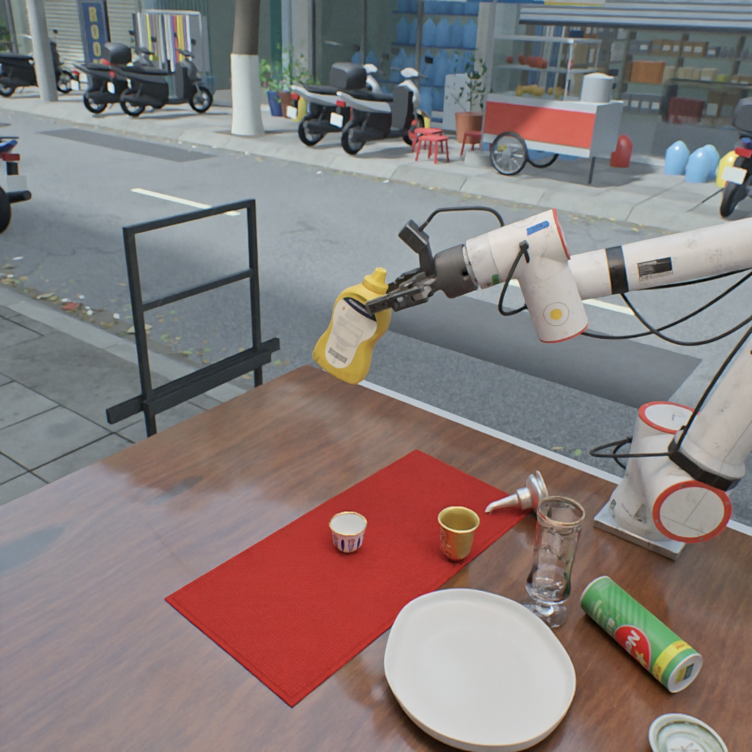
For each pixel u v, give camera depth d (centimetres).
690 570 128.4
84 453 313.9
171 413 346.8
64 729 96.1
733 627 116.6
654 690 105.0
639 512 133.9
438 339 466.9
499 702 101.4
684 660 101.8
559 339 112.0
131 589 119.5
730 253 113.0
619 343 471.2
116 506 139.1
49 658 106.4
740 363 109.0
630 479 134.2
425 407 179.0
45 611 114.6
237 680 104.1
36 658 106.3
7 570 122.5
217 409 173.9
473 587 122.7
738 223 113.8
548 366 436.2
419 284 112.5
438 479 150.3
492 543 133.1
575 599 121.0
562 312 110.2
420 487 147.5
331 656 108.1
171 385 250.3
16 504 138.6
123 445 320.6
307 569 124.8
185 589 119.5
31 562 124.4
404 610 112.8
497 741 95.0
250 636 111.0
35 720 97.2
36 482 293.7
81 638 110.0
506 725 97.9
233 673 105.1
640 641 106.5
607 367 437.9
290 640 110.6
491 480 151.2
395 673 104.5
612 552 132.0
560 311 110.1
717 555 132.3
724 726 100.0
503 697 102.2
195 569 124.3
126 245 218.5
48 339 417.9
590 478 153.1
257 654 108.0
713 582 125.8
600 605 112.8
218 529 134.0
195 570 124.1
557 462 158.2
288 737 96.2
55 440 322.0
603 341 473.2
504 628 113.4
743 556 132.3
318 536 132.7
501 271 109.1
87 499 140.7
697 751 95.5
